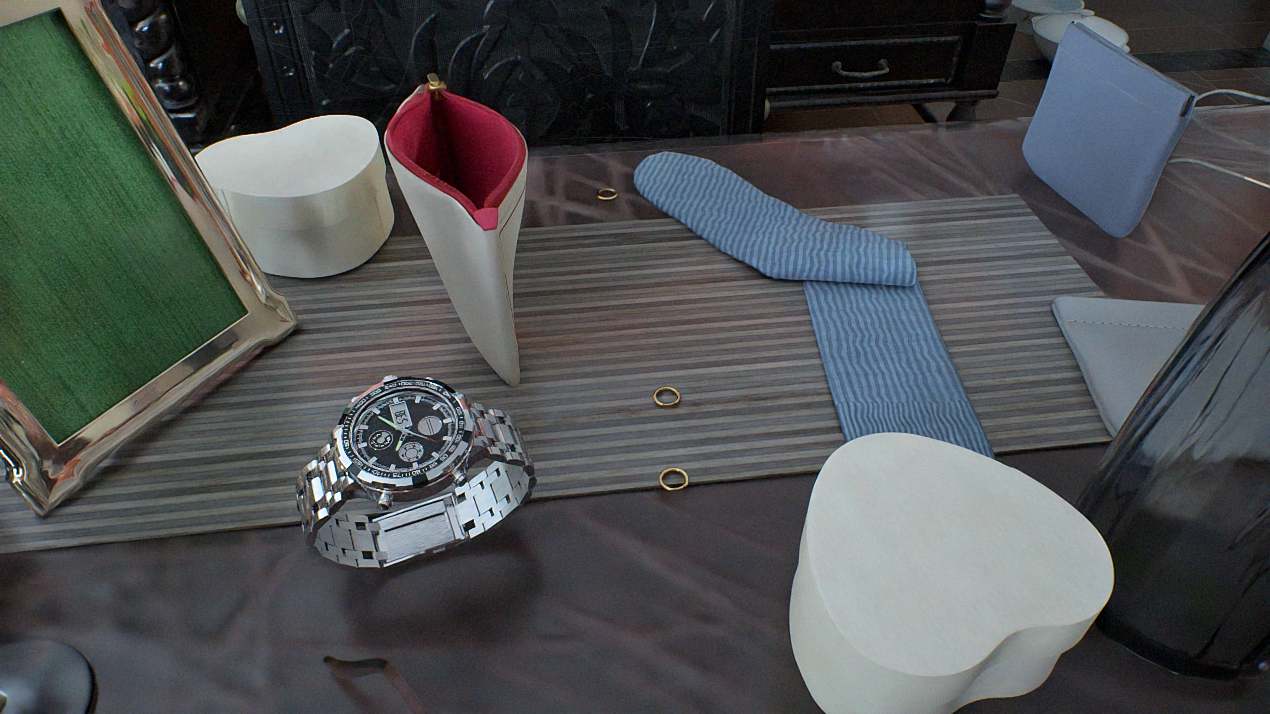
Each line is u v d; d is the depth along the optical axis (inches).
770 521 13.61
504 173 16.27
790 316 17.28
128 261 14.36
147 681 11.62
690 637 12.12
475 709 11.34
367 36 27.16
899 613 10.21
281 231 17.43
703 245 19.12
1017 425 15.06
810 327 17.03
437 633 12.16
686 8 28.25
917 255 18.85
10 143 12.89
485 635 12.14
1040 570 10.65
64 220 13.54
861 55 69.34
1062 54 19.79
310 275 18.03
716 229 19.32
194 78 60.06
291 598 12.57
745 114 30.90
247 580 12.80
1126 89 18.19
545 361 16.28
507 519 13.63
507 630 12.19
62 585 12.73
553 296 17.75
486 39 27.75
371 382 15.84
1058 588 10.47
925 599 10.35
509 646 12.01
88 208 13.81
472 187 17.46
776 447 14.67
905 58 70.01
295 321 16.68
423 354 16.42
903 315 17.08
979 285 18.05
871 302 17.39
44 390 13.49
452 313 17.34
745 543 13.30
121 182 14.18
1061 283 18.10
